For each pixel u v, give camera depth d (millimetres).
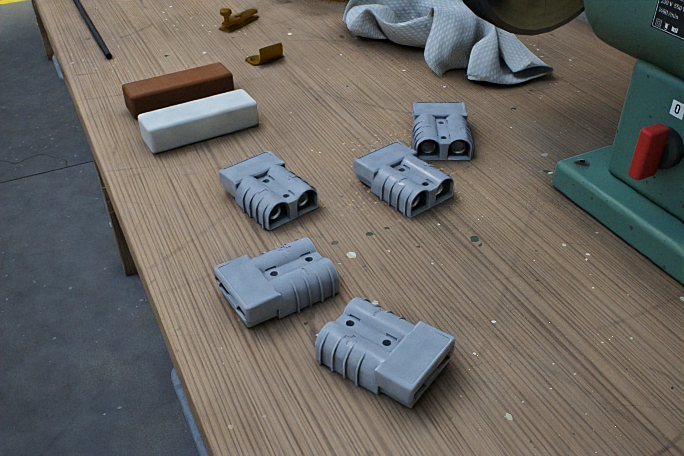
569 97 796
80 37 949
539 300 526
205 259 567
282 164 640
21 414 1536
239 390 459
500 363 476
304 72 854
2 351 1686
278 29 968
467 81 831
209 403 450
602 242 582
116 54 902
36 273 1917
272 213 610
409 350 453
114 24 987
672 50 499
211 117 709
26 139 2511
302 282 511
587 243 581
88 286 1873
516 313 515
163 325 510
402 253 572
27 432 1498
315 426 436
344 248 578
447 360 468
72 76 850
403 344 457
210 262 564
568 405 447
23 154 2427
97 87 825
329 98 798
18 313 1791
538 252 572
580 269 554
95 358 1666
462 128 690
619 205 575
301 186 608
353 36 946
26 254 1984
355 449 422
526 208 622
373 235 592
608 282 542
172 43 930
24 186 2265
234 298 499
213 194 643
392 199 620
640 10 508
